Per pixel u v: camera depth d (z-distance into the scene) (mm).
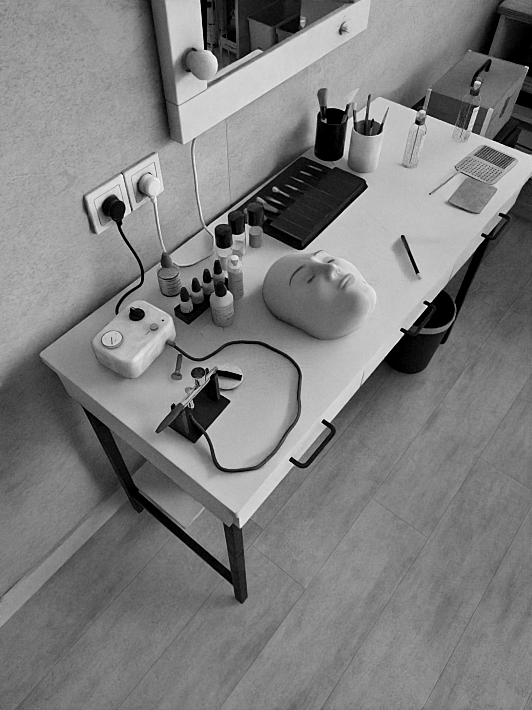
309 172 1348
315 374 992
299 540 1571
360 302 954
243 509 852
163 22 838
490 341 2009
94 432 1328
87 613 1452
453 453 1738
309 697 1342
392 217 1253
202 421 925
